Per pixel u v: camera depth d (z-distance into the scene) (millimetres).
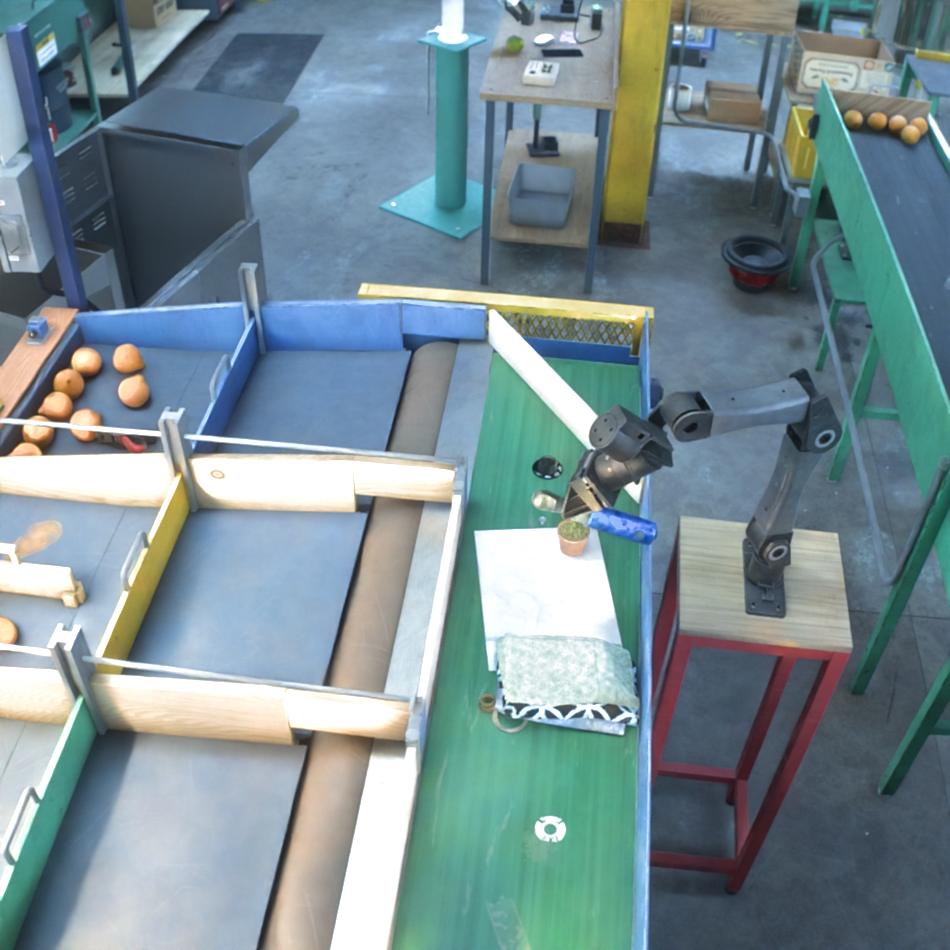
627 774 1673
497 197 4630
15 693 1763
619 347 2530
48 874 1589
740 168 5458
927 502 2491
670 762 2684
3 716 1823
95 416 2346
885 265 3160
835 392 4057
